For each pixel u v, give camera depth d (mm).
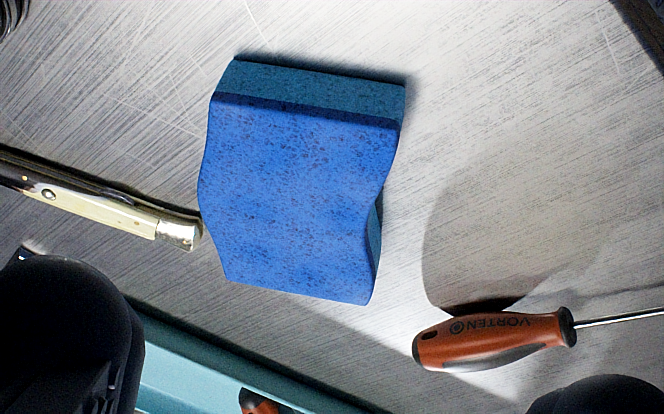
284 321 362
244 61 244
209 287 353
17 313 70
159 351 402
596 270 290
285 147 236
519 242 286
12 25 240
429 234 293
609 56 218
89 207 305
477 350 305
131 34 248
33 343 69
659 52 219
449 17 219
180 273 349
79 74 266
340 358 378
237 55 246
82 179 306
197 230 307
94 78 266
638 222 266
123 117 278
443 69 234
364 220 255
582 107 234
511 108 240
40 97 279
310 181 245
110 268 359
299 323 361
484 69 230
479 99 240
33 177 300
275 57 243
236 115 230
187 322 382
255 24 235
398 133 226
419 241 298
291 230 266
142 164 296
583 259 286
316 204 253
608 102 230
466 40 224
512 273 301
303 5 226
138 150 291
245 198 258
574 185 259
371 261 275
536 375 354
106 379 74
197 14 236
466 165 262
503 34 220
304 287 291
